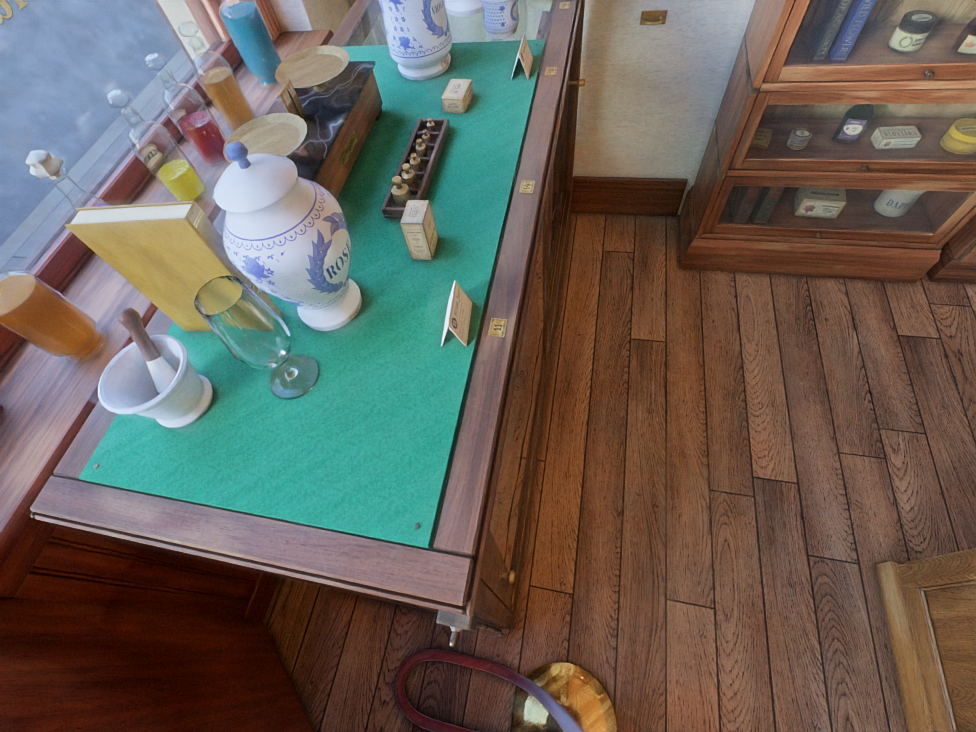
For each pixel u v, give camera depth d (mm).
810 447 1575
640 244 2111
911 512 1440
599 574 1463
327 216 564
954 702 1072
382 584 521
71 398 863
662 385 1755
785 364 1735
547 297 1351
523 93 952
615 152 1967
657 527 1510
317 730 1355
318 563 542
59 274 1002
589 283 2037
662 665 1327
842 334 1766
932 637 1145
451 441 591
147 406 573
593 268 2076
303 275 571
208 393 665
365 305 722
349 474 586
